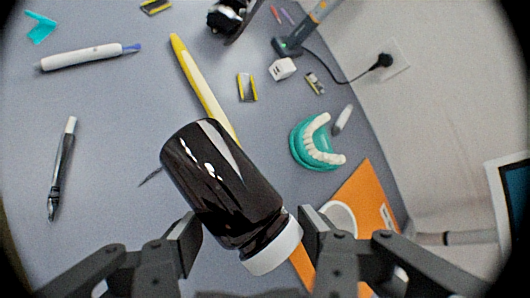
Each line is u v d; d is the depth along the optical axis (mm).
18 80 158
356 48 478
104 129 204
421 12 327
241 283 223
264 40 400
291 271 261
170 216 212
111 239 173
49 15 194
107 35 236
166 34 287
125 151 209
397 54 395
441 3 288
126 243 179
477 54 269
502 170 139
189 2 333
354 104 499
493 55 244
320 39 531
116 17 250
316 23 339
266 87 355
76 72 202
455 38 293
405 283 59
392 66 414
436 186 407
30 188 143
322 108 418
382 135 497
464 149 337
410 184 464
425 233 410
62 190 161
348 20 466
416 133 422
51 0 199
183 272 79
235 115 302
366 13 423
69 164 173
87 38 219
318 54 492
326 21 515
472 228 342
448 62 320
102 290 149
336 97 463
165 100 254
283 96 369
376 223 383
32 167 150
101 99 211
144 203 203
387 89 450
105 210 179
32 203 140
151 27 277
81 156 182
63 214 155
